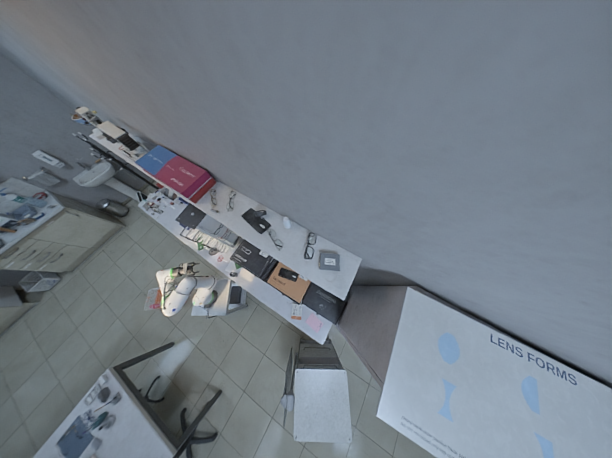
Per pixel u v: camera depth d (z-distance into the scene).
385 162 0.243
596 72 0.098
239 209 0.809
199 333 1.996
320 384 1.129
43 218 1.854
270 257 1.307
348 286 0.631
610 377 0.394
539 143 0.137
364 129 0.218
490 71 0.121
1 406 1.668
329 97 0.206
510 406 0.383
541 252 0.220
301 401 1.087
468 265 0.336
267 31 0.179
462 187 0.209
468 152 0.173
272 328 2.014
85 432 1.089
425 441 0.361
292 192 0.511
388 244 0.454
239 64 0.233
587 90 0.104
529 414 0.374
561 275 0.232
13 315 2.020
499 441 0.356
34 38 0.594
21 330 2.020
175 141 0.723
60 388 1.742
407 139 0.198
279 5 0.154
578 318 0.285
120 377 1.276
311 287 1.314
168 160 0.839
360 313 0.929
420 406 0.389
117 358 1.876
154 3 0.219
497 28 0.104
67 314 2.109
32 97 1.697
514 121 0.135
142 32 0.277
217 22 0.198
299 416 1.051
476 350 0.439
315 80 0.198
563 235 0.187
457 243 0.300
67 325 2.045
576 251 0.193
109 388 1.208
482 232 0.249
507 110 0.132
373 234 0.453
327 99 0.210
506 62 0.113
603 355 0.335
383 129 0.204
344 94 0.194
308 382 1.136
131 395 1.203
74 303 2.174
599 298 0.228
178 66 0.303
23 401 1.688
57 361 1.861
